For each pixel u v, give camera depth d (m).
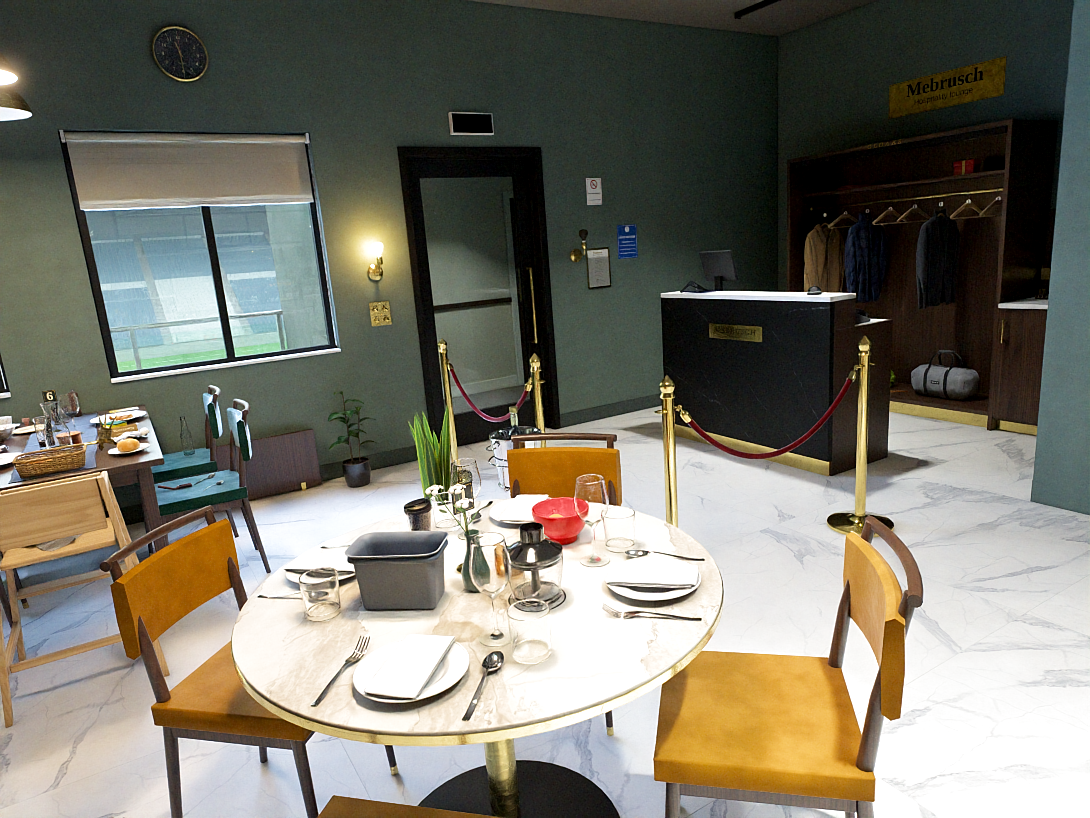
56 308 4.143
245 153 4.559
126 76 4.141
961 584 2.997
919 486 4.135
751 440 4.881
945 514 3.717
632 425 6.004
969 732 2.135
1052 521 3.535
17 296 4.040
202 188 4.463
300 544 3.979
